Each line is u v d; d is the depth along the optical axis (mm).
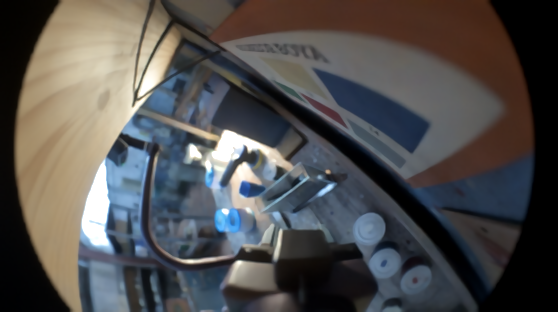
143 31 89
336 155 340
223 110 410
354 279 53
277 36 72
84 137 55
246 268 72
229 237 666
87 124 56
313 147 493
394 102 51
